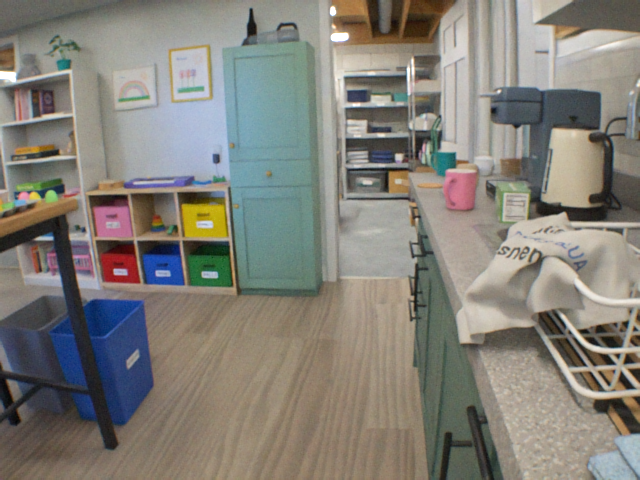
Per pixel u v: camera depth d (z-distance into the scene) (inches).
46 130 126.84
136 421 67.13
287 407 71.42
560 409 13.54
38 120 114.15
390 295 115.87
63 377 68.15
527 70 100.67
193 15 113.49
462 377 29.97
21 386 67.14
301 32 111.28
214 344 93.06
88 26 117.81
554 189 39.42
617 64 45.34
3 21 110.33
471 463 24.82
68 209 51.03
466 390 28.23
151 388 76.19
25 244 129.15
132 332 69.46
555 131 39.08
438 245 32.84
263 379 79.80
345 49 243.41
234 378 80.22
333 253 125.19
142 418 67.99
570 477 10.53
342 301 113.39
